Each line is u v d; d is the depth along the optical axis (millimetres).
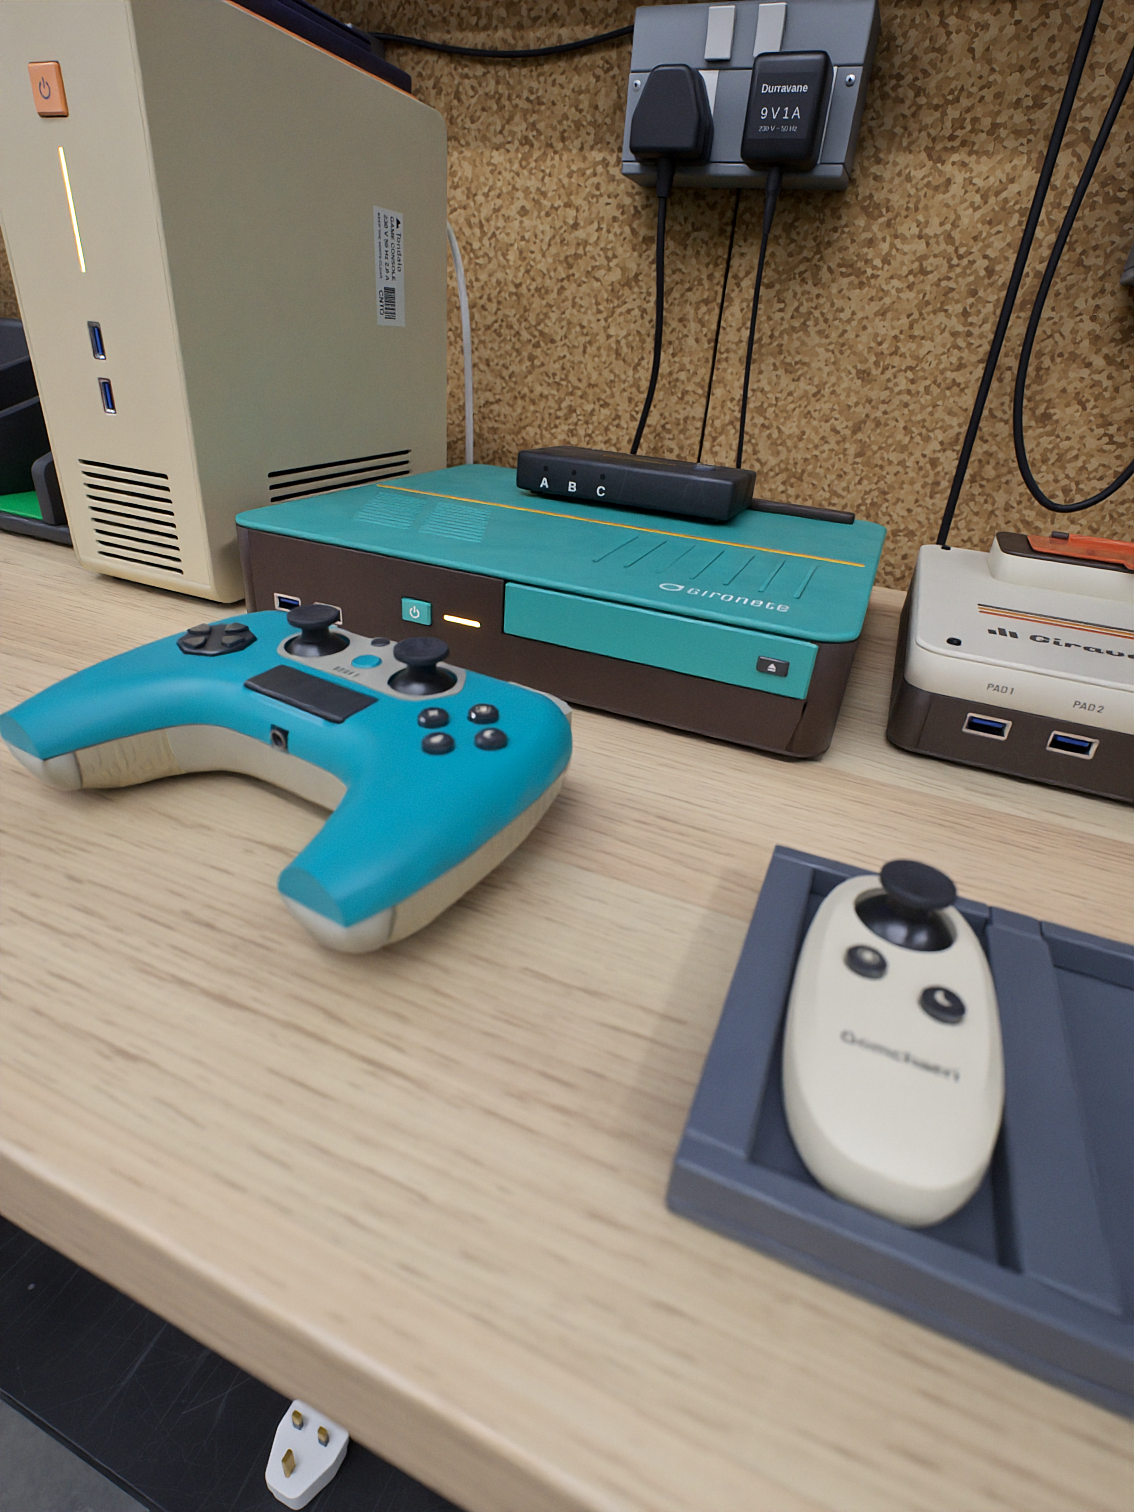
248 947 198
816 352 556
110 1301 640
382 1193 145
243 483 404
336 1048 173
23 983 183
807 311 548
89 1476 670
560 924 215
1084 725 290
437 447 562
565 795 275
